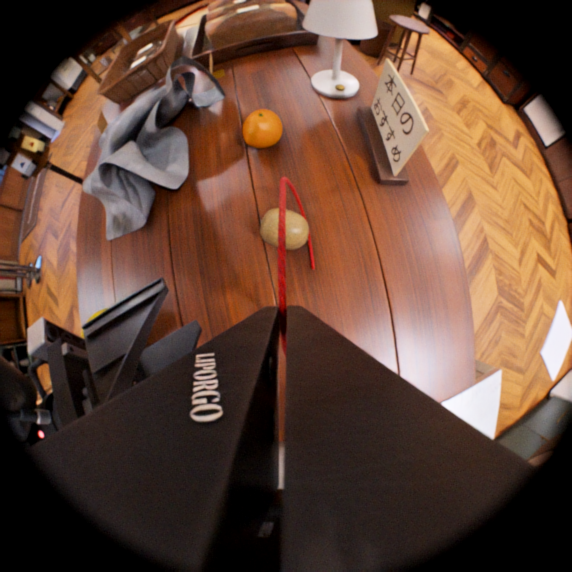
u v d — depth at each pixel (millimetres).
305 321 61
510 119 843
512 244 848
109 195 226
